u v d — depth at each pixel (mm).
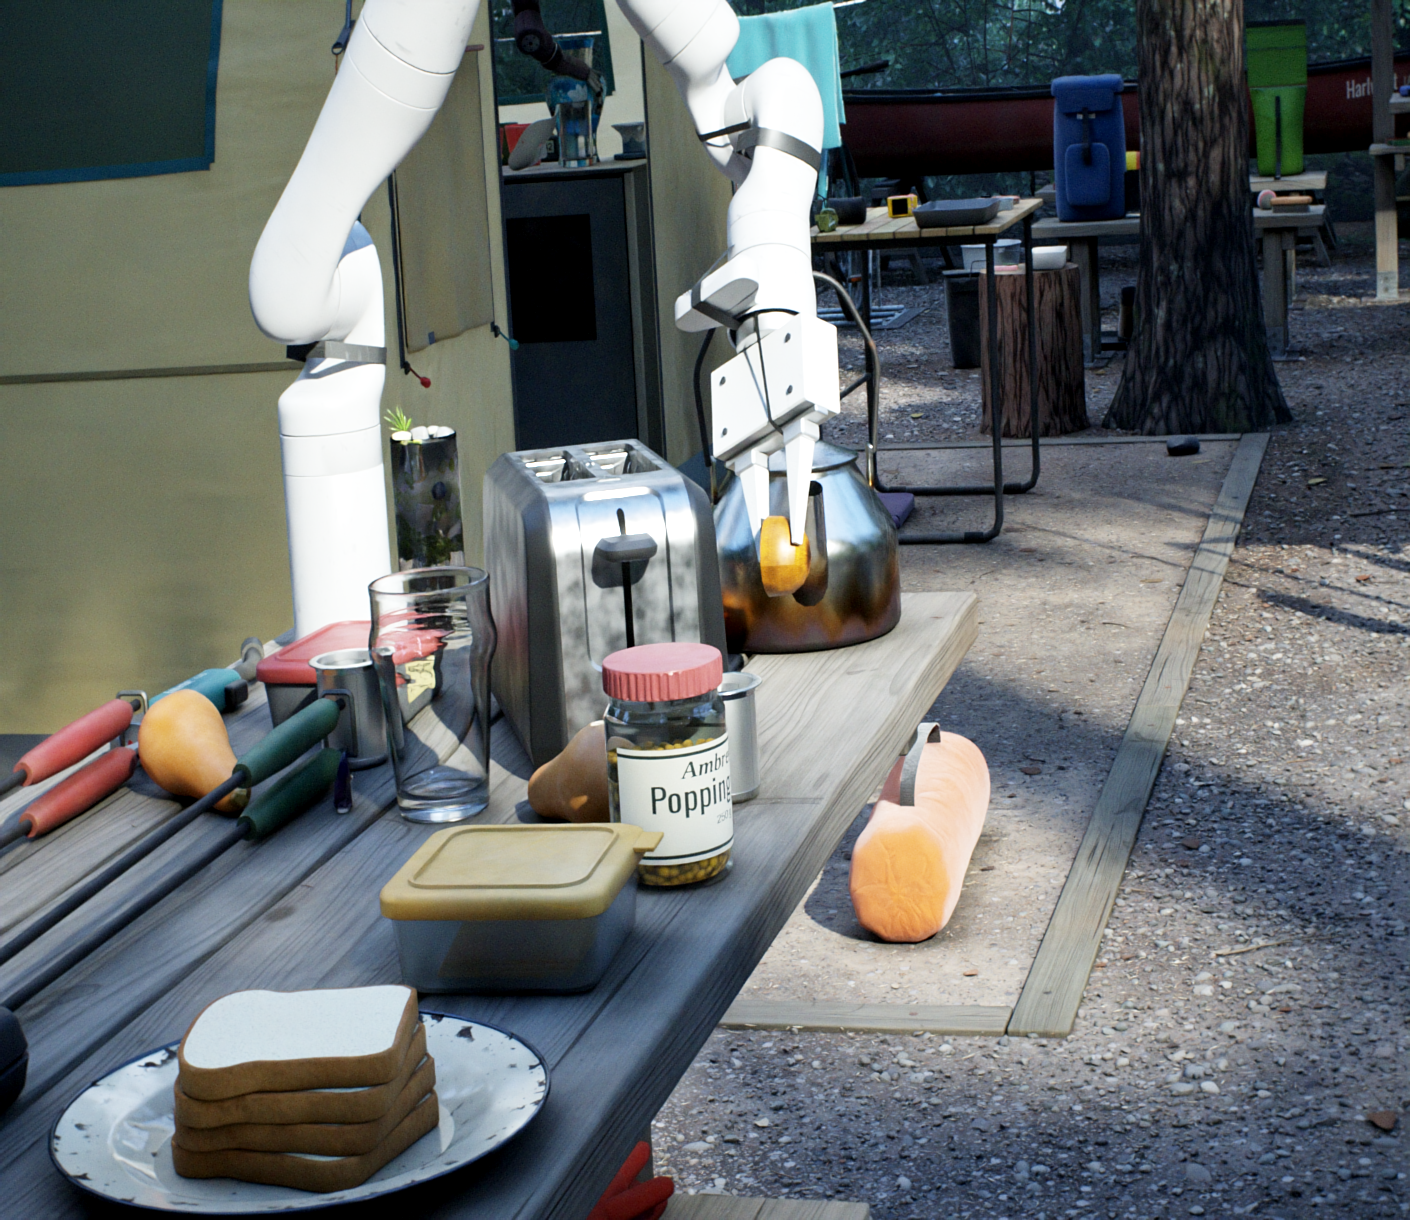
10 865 1863
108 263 5103
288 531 2407
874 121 13286
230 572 5059
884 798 4262
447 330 5324
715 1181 3321
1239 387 8343
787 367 2150
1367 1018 3658
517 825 1650
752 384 2182
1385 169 11281
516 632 1997
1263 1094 3443
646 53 6746
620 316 7016
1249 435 8266
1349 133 12792
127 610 5144
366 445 2385
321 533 2380
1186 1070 3535
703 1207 2374
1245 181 8386
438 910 1527
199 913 1728
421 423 5233
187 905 1746
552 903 1512
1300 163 11401
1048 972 3911
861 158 13416
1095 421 8803
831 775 1926
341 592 2388
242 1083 1293
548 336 7078
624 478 1978
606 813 1790
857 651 2285
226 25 5066
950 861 4090
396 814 1915
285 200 2326
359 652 2070
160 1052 1429
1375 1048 3557
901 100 13204
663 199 6892
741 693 1863
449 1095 1386
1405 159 11360
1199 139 8290
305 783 1930
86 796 1965
